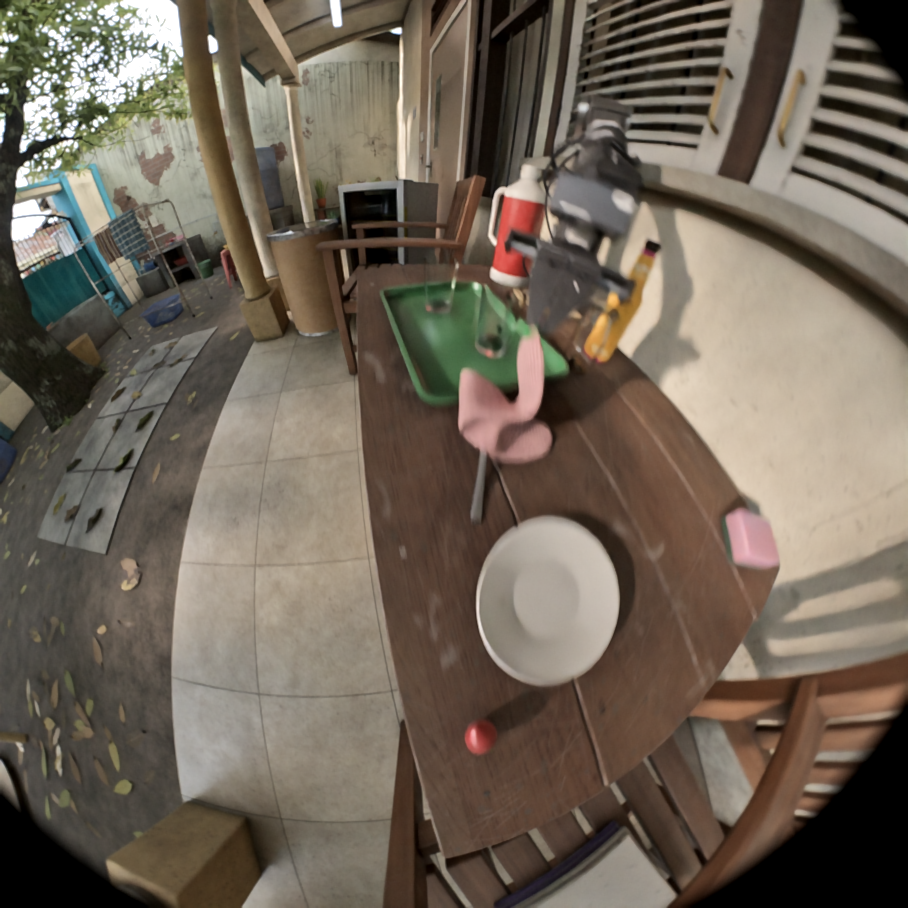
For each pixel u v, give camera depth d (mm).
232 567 534
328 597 525
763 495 158
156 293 2612
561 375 303
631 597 130
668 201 251
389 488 217
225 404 1001
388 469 231
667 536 162
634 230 351
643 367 420
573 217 132
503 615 133
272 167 2090
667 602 117
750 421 194
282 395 1055
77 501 486
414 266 659
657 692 64
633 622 115
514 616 134
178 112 816
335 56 1357
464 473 229
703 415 286
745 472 197
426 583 159
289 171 2458
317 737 242
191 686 245
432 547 180
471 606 146
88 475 592
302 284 1139
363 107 2014
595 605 127
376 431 261
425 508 204
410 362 309
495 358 351
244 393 1056
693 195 182
